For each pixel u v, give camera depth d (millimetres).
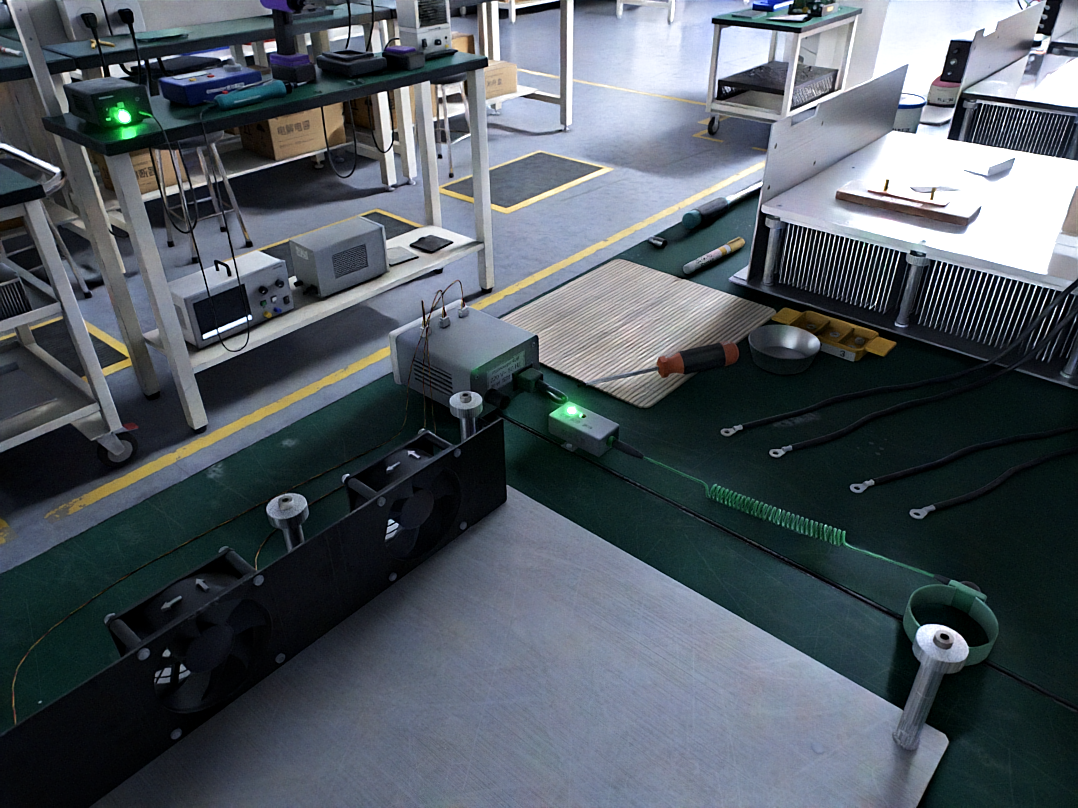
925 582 704
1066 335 1002
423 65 2422
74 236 3451
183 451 2200
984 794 548
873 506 786
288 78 2265
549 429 887
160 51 2842
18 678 632
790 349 1017
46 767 500
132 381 2497
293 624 618
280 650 618
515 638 645
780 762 556
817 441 865
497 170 4110
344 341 2691
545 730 577
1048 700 607
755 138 4547
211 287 2206
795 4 4321
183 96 2033
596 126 4785
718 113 4491
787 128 1086
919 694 536
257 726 583
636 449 864
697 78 5759
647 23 7608
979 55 1609
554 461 848
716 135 4605
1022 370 969
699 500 795
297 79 2249
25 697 618
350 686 609
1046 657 639
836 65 4911
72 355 2612
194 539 757
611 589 686
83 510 2006
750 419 908
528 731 577
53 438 2256
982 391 950
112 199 3266
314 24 3234
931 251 989
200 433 2268
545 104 5215
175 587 564
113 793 544
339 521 616
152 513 788
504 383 907
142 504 799
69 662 644
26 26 1878
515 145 4490
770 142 1064
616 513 780
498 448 739
